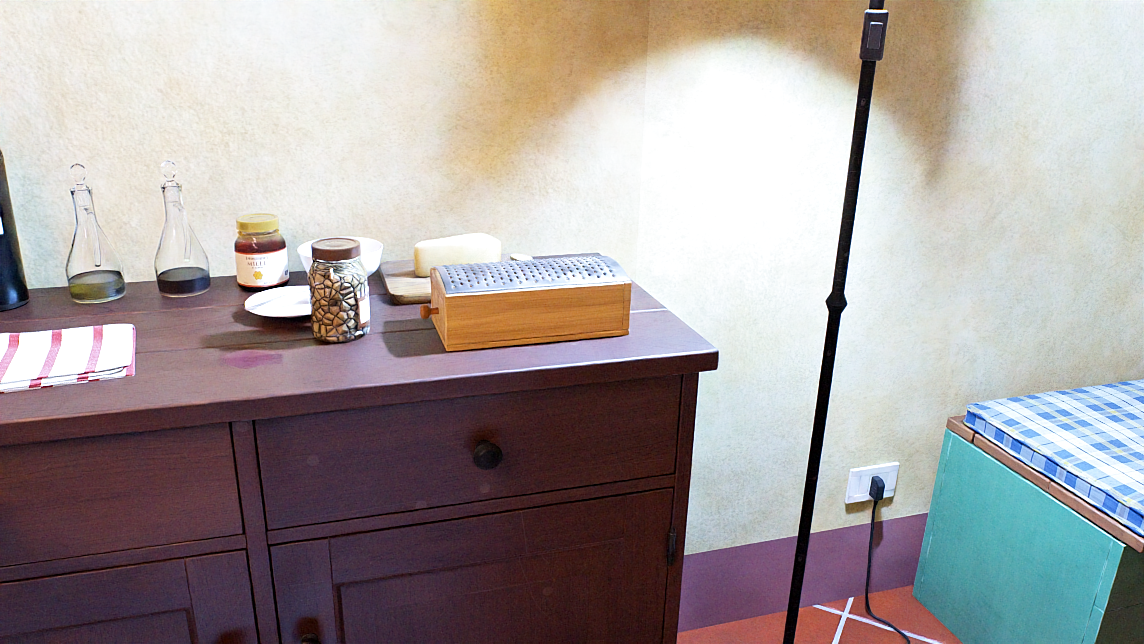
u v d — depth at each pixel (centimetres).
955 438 177.9
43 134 116.6
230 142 123.9
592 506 109.3
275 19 120.2
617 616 117.0
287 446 94.6
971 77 156.6
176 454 91.2
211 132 122.7
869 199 159.2
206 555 96.3
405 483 100.4
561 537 109.6
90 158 119.3
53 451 87.3
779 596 187.5
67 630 95.2
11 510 88.1
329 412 94.6
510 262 108.8
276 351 101.0
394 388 93.8
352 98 126.8
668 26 136.9
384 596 105.4
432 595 107.2
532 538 108.3
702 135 145.1
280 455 94.7
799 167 152.6
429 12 125.8
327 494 97.9
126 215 123.2
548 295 103.3
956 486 178.8
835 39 146.2
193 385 91.7
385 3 123.6
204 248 127.9
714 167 147.7
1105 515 145.2
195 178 124.2
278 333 106.4
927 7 149.2
